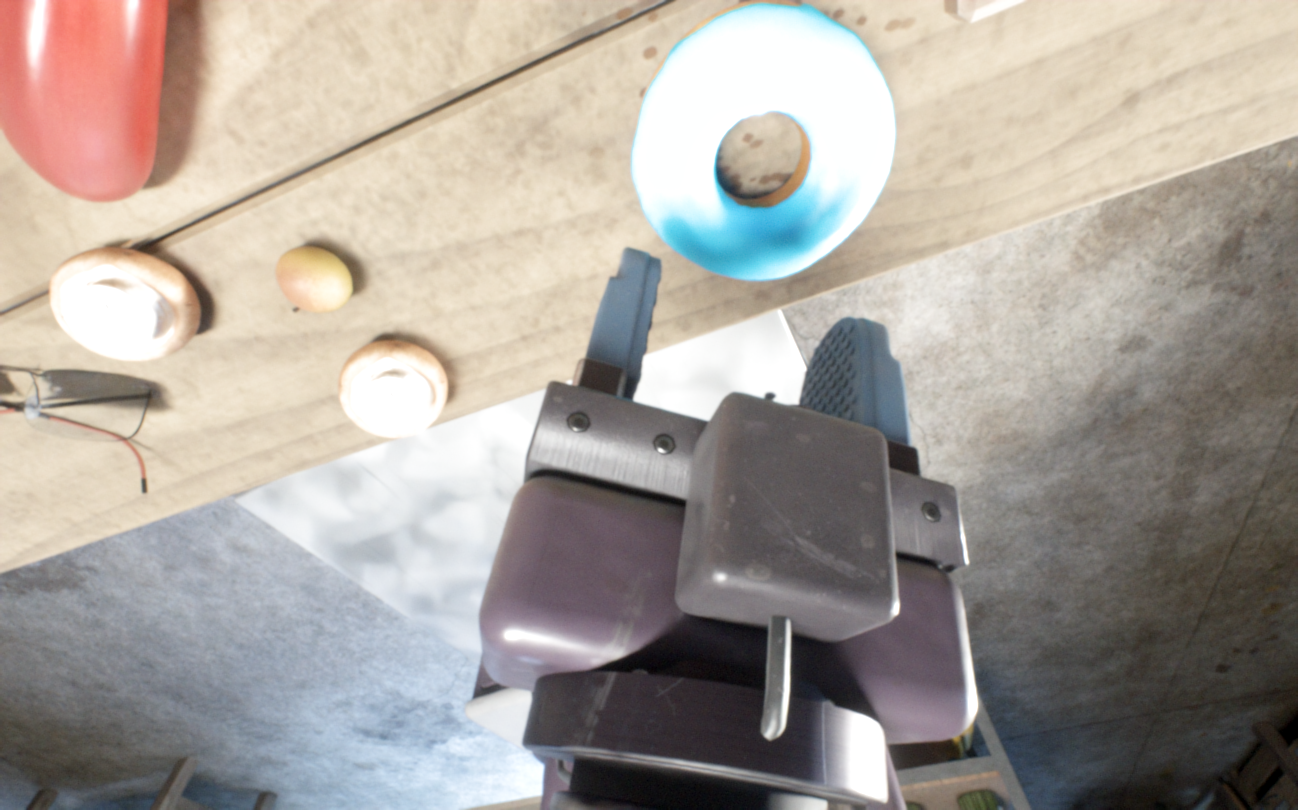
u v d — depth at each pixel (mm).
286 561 1627
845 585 87
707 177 215
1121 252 1109
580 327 289
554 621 94
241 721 2245
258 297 273
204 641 1876
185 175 237
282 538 1564
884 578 89
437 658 1989
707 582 85
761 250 229
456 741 2422
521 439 522
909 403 1331
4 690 2036
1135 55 221
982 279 1136
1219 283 1158
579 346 296
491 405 319
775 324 454
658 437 117
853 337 161
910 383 1295
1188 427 1407
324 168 239
